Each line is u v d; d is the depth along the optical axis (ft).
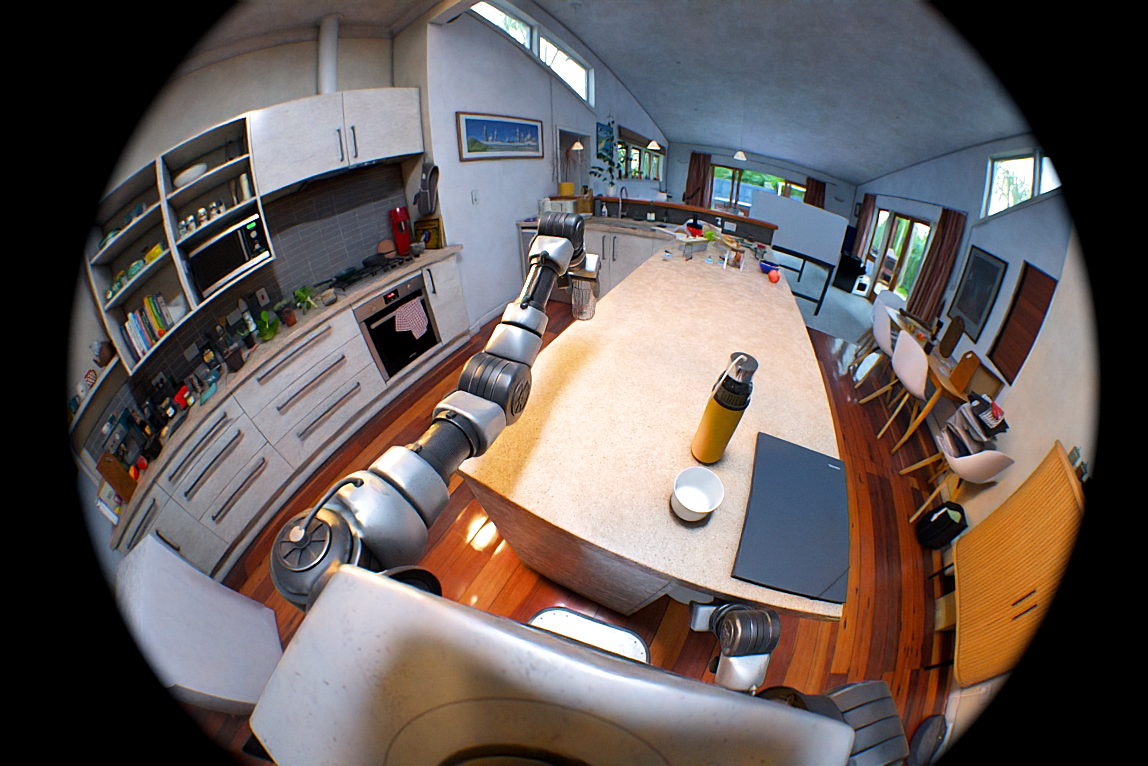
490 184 7.163
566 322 9.149
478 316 8.875
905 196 7.456
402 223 6.013
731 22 3.635
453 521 4.199
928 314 6.638
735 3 2.595
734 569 1.147
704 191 21.483
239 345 3.350
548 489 1.604
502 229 8.402
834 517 1.241
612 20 4.975
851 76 3.287
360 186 4.845
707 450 1.606
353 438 5.432
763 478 1.535
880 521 3.408
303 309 4.409
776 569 1.095
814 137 9.999
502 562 3.731
